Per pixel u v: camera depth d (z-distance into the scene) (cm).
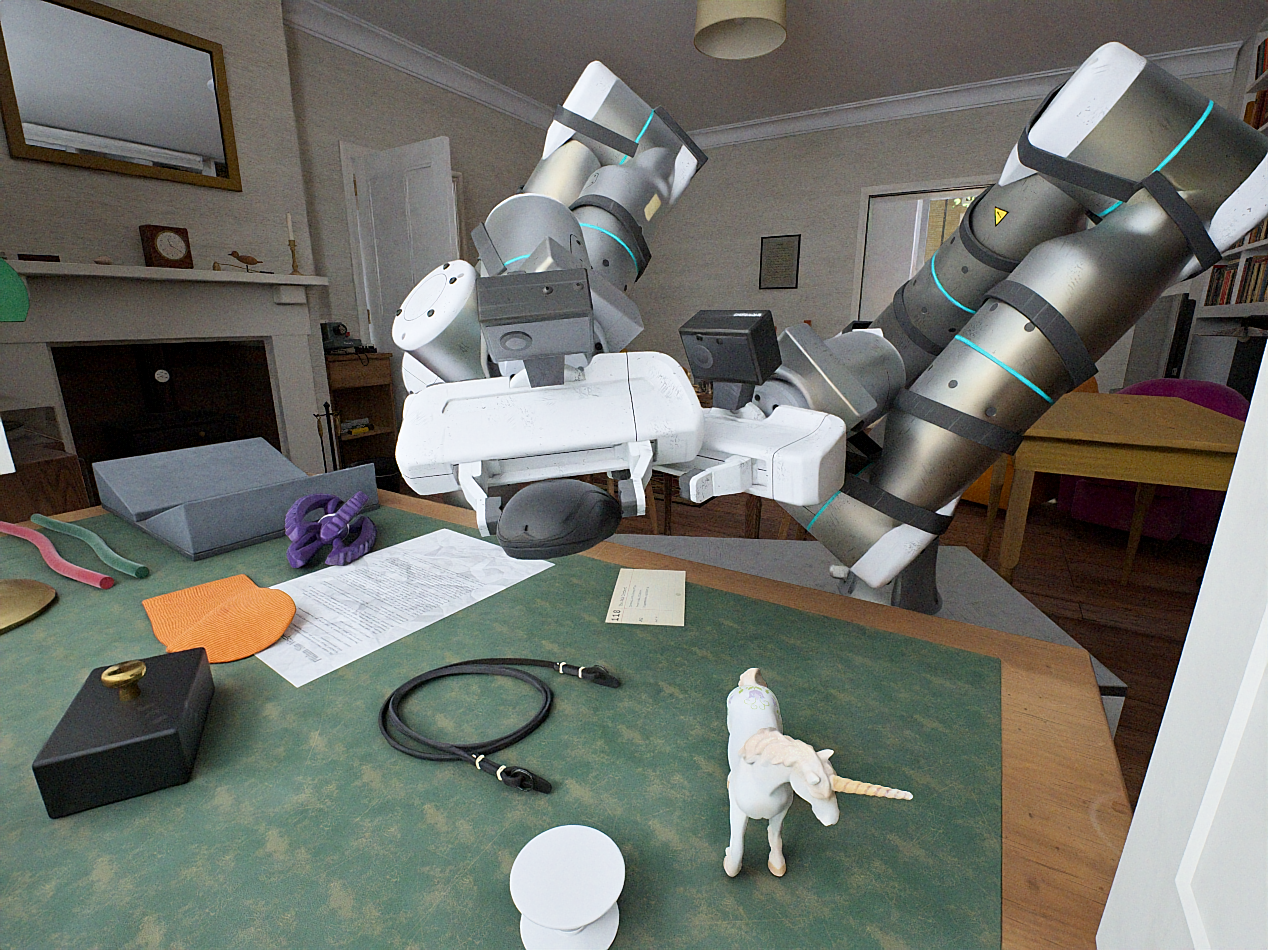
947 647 50.8
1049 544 274.5
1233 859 11.3
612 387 40.3
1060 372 47.7
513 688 45.3
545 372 38.0
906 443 53.5
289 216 273.4
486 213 442.0
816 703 43.4
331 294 347.6
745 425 44.9
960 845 31.4
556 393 39.9
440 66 380.9
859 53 370.0
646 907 28.1
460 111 408.3
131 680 36.5
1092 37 341.7
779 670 47.6
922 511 53.7
